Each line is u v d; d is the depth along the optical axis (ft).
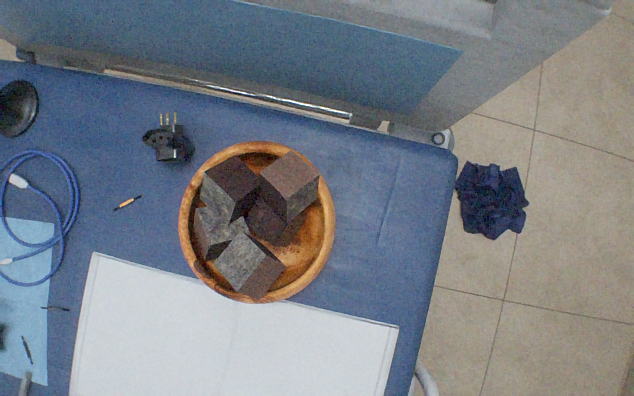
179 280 1.511
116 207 1.540
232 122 1.564
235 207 1.182
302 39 1.269
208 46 1.500
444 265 3.610
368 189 1.548
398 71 1.347
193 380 1.482
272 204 1.253
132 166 1.551
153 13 1.279
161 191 1.545
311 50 1.340
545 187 3.661
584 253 3.619
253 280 1.163
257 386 1.482
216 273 1.378
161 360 1.486
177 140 1.356
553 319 3.576
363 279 1.524
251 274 1.137
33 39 1.766
